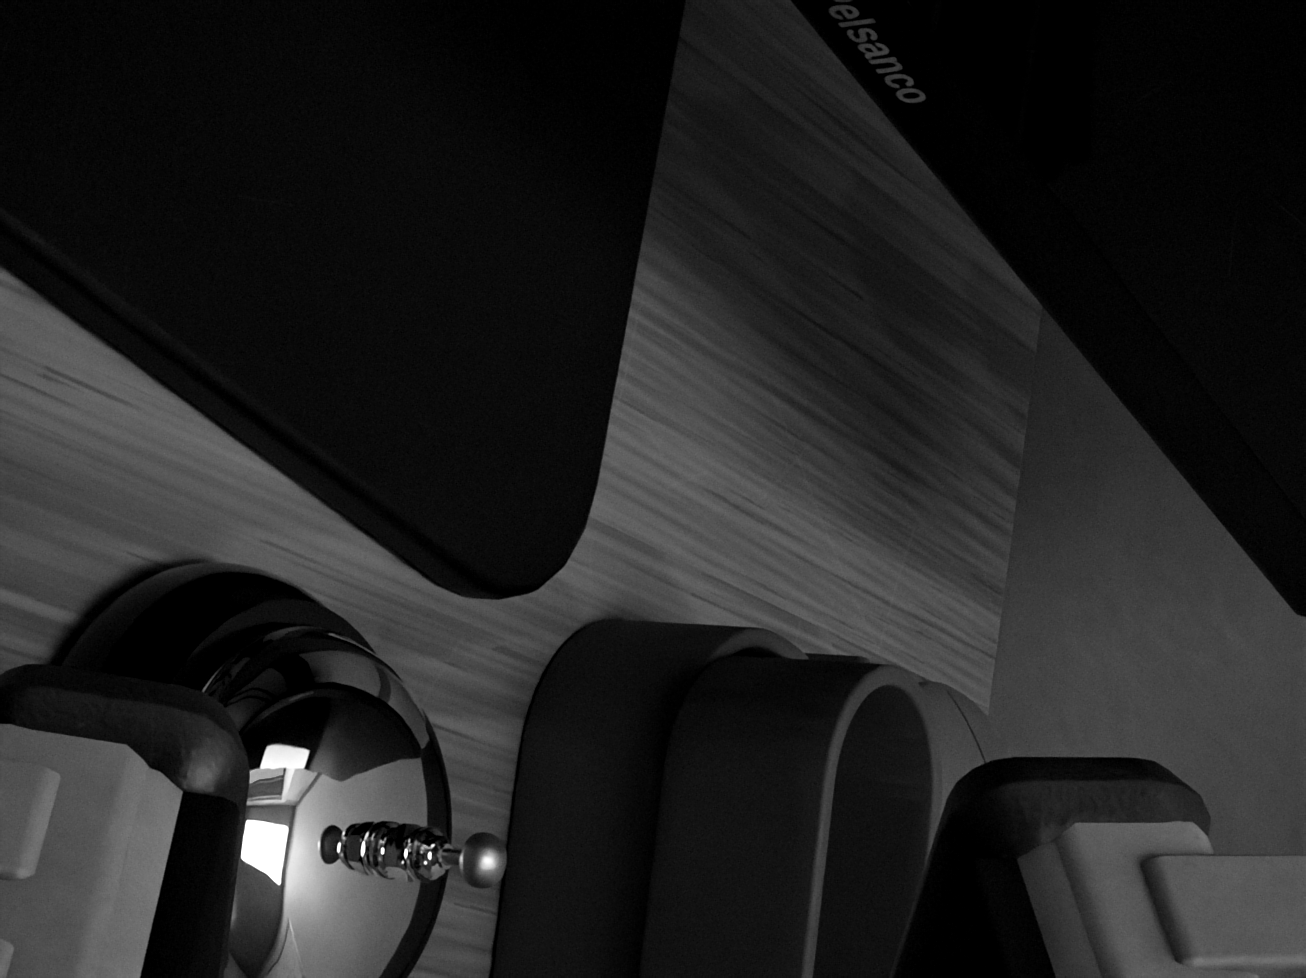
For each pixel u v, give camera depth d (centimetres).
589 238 63.3
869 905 64.0
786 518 73.0
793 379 73.2
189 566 53.7
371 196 57.1
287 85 54.9
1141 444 85.9
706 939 60.4
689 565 69.4
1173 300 58.2
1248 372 60.5
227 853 15.2
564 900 62.6
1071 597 85.8
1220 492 65.9
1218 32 49.7
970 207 56.2
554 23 62.0
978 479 81.7
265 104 54.4
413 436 58.4
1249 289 57.4
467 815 62.3
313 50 55.5
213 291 53.4
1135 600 84.9
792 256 73.0
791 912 59.6
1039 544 86.6
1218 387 61.2
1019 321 83.5
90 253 50.7
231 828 15.3
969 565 81.3
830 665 62.0
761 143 71.6
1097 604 85.4
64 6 50.1
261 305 54.5
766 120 71.8
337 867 51.6
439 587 61.3
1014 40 50.8
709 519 70.0
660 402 68.1
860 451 76.1
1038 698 85.5
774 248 72.2
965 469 81.0
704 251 69.6
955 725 75.8
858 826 64.4
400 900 53.0
